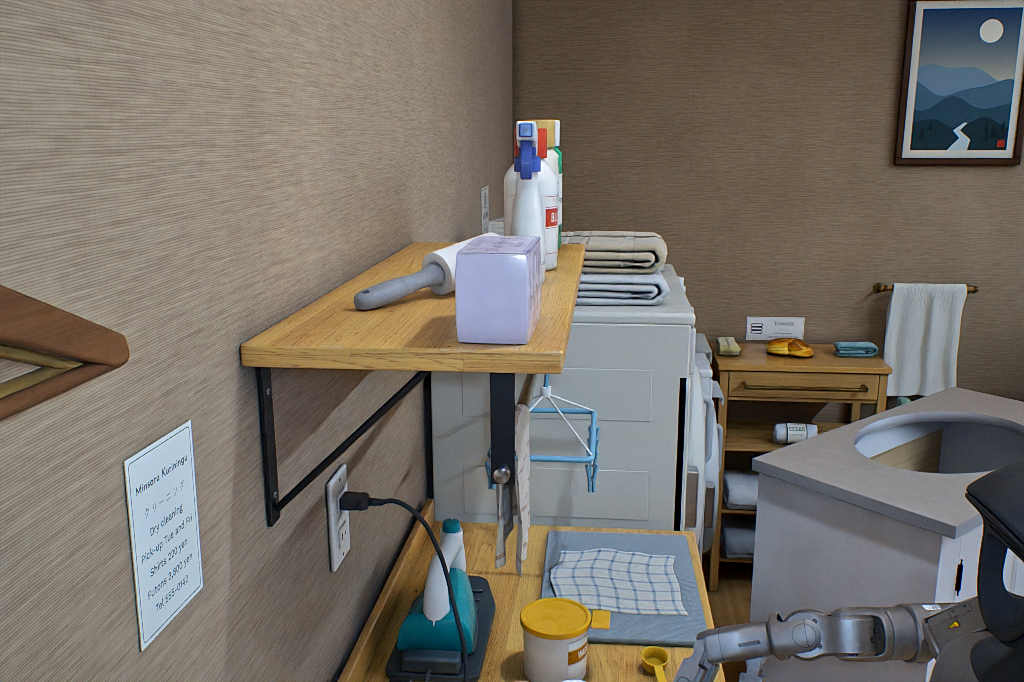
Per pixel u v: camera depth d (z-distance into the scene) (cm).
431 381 171.5
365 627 128.4
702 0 305.7
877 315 324.0
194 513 76.4
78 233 59.1
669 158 318.7
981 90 302.4
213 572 80.8
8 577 52.8
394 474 150.2
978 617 86.5
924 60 302.0
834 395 298.9
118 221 63.9
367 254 130.4
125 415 65.4
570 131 319.9
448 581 114.9
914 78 303.6
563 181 324.1
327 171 111.1
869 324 325.0
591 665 127.1
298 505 103.0
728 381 302.6
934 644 88.7
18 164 52.9
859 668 190.1
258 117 88.9
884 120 308.8
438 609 124.5
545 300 106.3
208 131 77.9
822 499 191.1
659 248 169.7
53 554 57.1
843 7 301.9
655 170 320.1
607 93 315.7
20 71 53.0
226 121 81.5
